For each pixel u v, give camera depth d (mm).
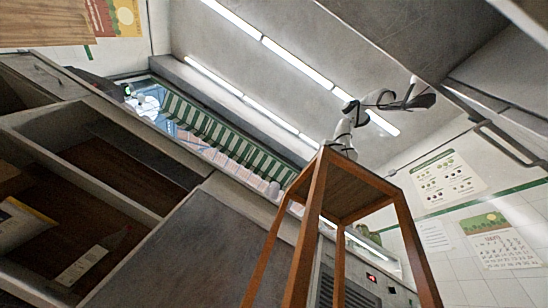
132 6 1928
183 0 2196
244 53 2347
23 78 882
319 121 2594
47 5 1383
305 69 2155
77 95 937
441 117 2013
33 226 654
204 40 2429
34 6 1332
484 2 329
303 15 1867
